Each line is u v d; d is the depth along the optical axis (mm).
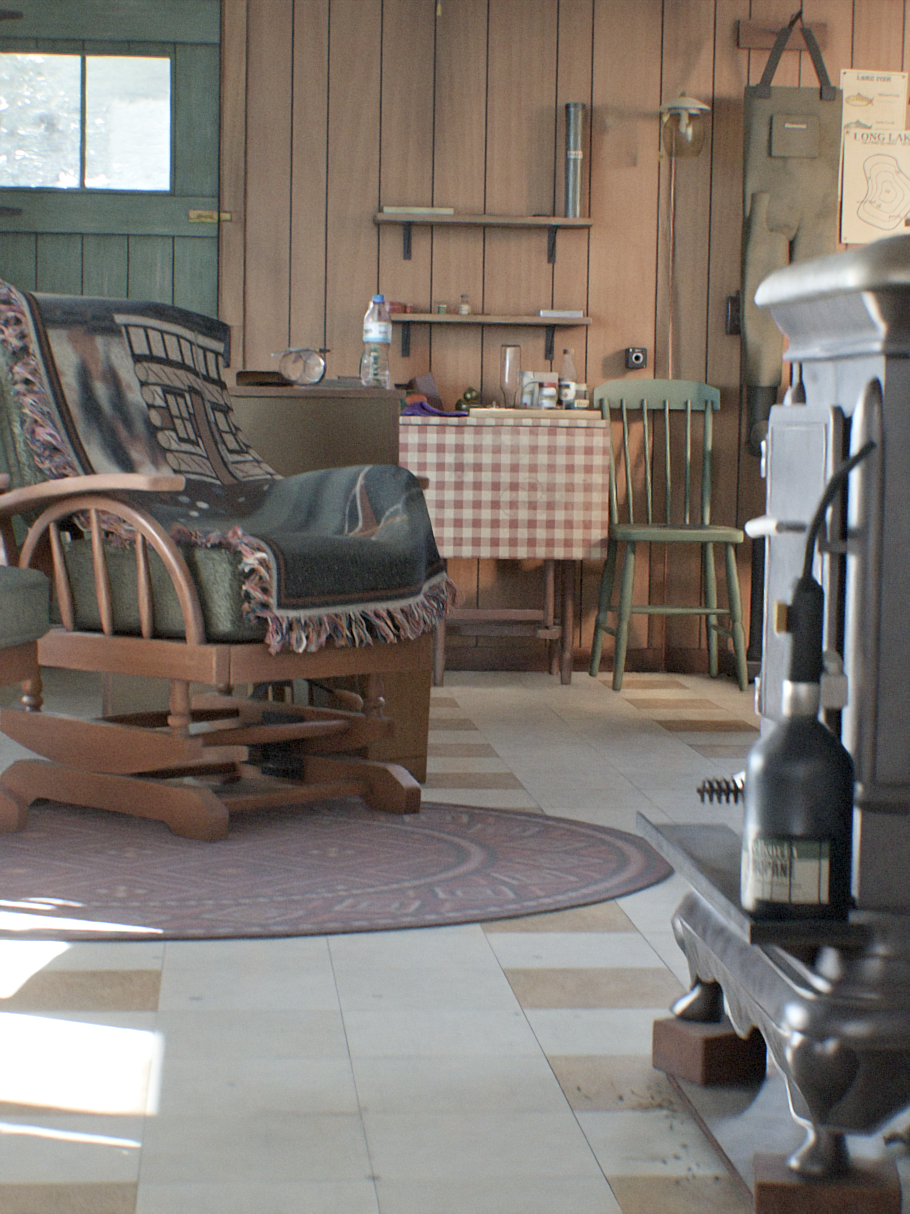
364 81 7068
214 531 4657
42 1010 3062
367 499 4601
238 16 7004
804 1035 2199
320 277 7100
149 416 4800
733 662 7072
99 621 4458
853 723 2254
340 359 7124
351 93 7067
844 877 2177
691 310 7209
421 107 7089
